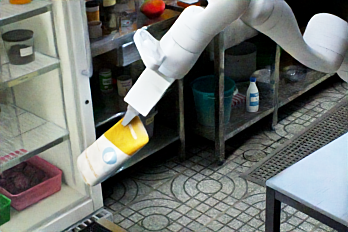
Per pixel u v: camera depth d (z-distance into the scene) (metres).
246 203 3.083
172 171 3.373
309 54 1.199
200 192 3.184
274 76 3.547
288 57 4.274
